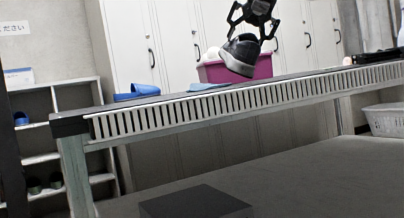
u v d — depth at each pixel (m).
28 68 2.068
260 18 0.908
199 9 2.166
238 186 1.660
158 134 0.612
